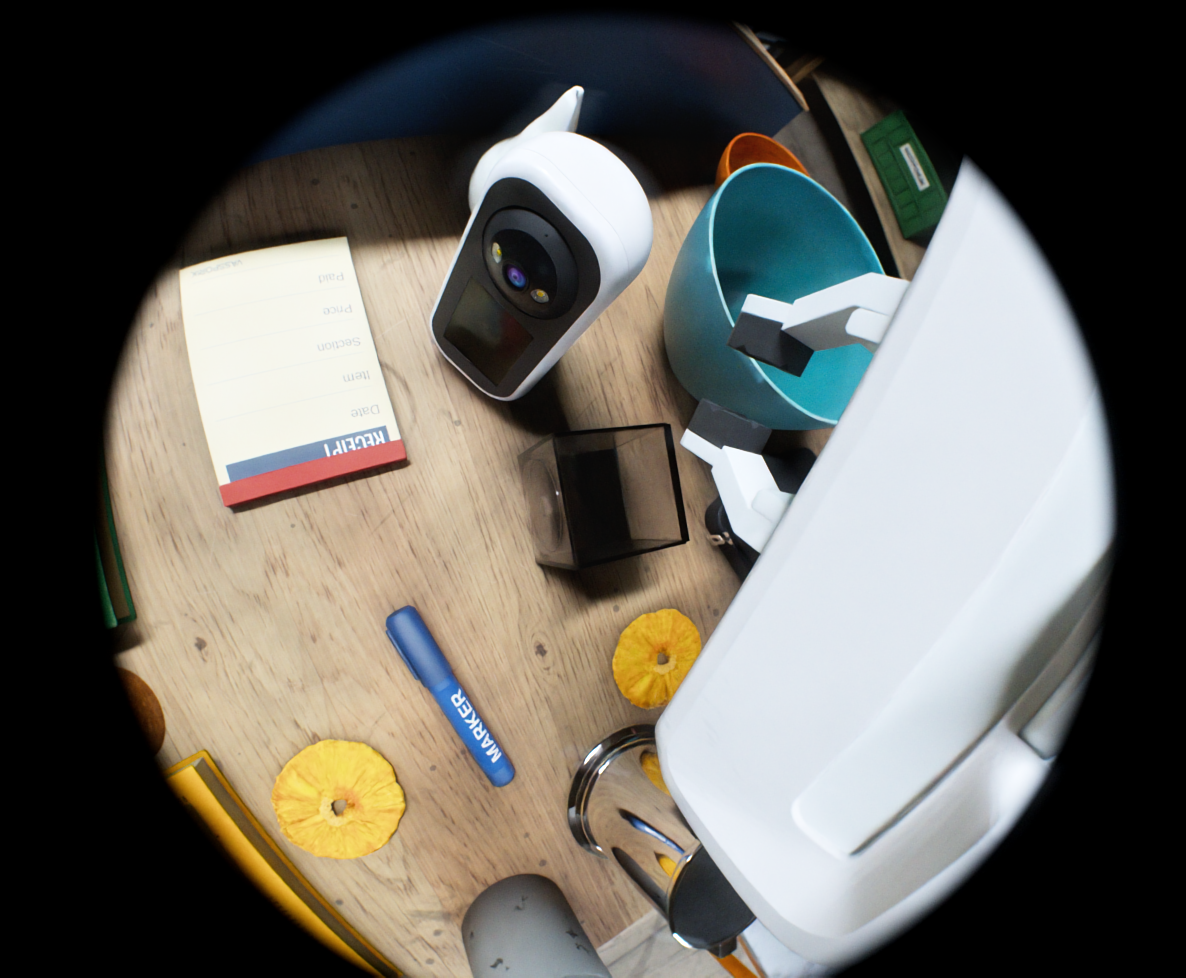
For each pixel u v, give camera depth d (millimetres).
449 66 230
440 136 291
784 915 79
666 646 351
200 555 226
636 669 337
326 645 254
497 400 305
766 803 93
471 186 256
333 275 253
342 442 254
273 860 220
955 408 70
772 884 84
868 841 77
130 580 207
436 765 277
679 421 370
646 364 358
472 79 248
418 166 285
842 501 85
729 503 116
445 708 267
